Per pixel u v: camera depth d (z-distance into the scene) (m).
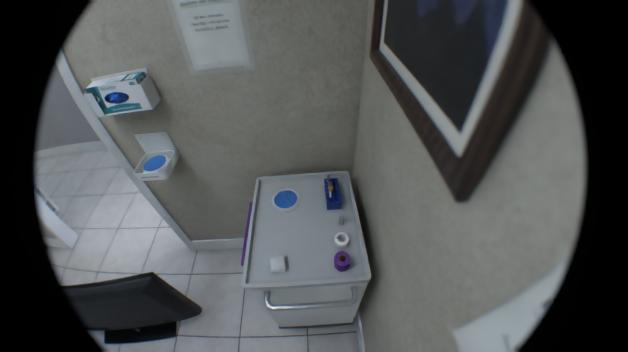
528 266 0.224
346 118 1.066
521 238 0.236
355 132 1.123
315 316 1.175
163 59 0.834
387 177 0.714
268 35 0.806
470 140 0.288
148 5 0.699
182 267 1.759
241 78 0.912
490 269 0.288
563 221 0.181
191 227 1.642
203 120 1.036
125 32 0.749
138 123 1.022
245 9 0.742
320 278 0.825
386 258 0.776
